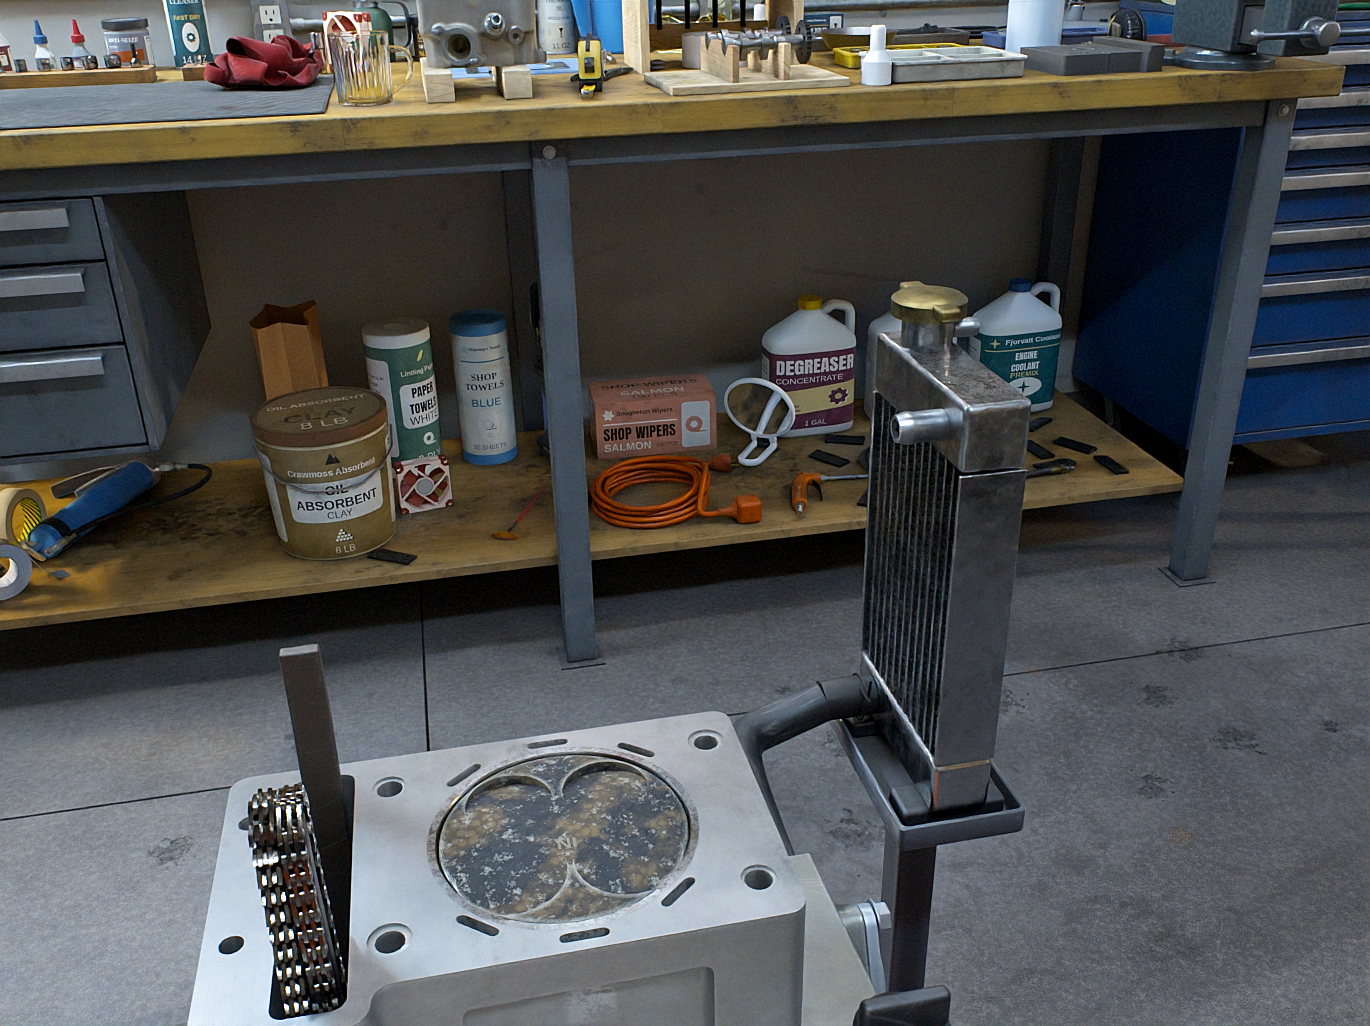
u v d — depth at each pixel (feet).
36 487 7.591
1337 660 6.633
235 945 1.132
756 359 8.760
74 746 6.167
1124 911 5.019
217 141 5.115
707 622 7.117
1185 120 6.148
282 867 1.020
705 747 1.399
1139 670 6.585
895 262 8.666
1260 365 7.682
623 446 7.790
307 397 6.773
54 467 8.040
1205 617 7.057
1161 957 4.797
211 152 5.129
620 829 1.249
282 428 6.369
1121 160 8.327
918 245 8.647
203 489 7.515
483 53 5.613
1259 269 6.584
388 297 8.023
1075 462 7.568
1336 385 8.008
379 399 6.721
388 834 1.247
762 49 5.660
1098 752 5.958
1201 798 5.639
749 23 6.798
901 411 2.117
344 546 6.628
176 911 5.125
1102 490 7.247
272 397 6.894
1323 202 7.407
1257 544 7.840
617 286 8.316
